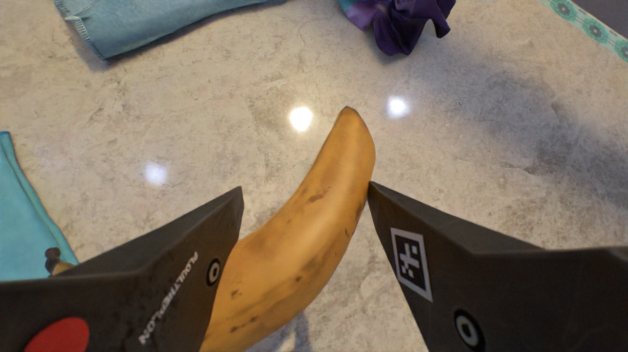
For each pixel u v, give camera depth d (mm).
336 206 89
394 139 263
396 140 264
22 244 173
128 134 217
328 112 257
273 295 76
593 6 449
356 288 221
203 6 238
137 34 219
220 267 79
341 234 88
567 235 275
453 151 273
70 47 225
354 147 102
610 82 346
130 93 225
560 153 300
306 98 256
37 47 220
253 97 246
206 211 74
